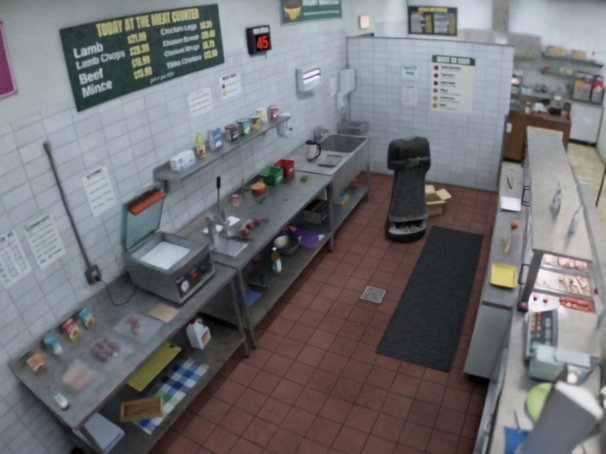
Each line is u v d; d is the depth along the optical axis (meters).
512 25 7.135
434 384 2.868
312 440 2.560
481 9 7.282
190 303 2.545
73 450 2.464
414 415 2.653
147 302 2.574
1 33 1.604
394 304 3.701
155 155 2.844
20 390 2.060
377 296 3.818
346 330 3.468
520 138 6.143
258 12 3.551
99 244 2.530
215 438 2.605
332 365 3.139
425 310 3.581
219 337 3.154
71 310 2.387
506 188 3.758
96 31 2.128
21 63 1.769
